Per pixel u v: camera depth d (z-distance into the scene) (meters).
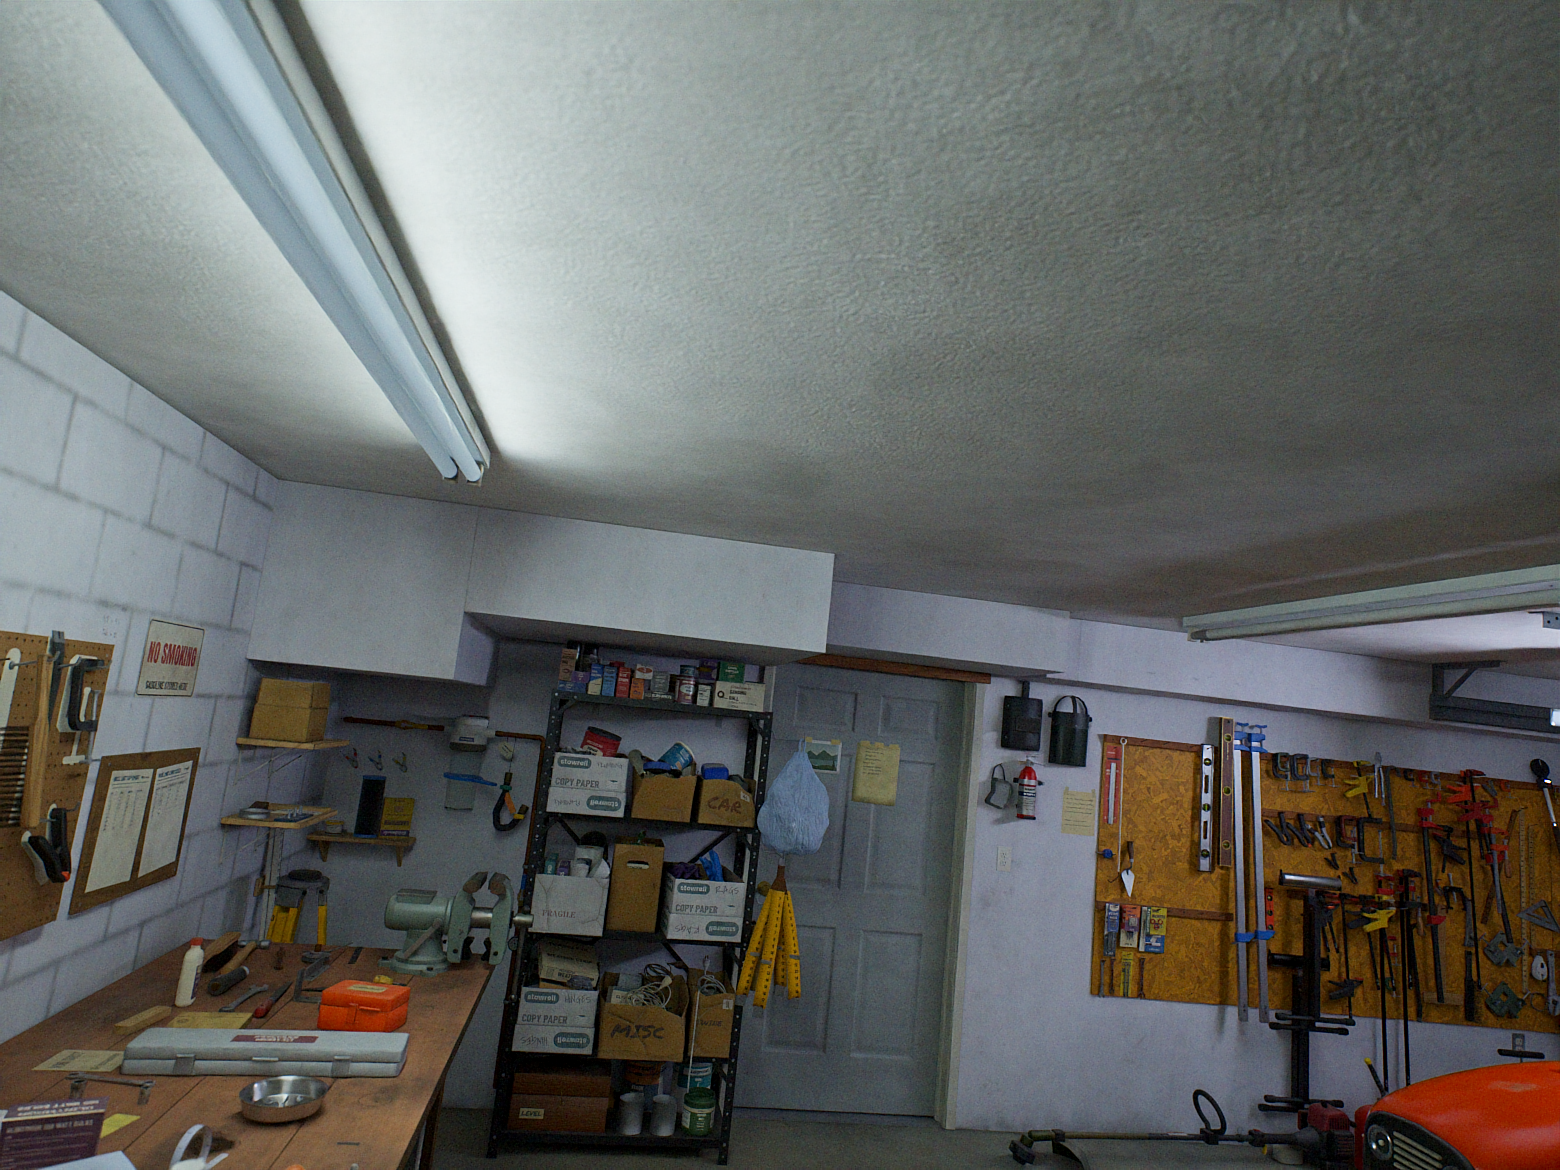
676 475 2.622
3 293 1.815
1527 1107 3.047
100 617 2.271
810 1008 4.566
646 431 2.242
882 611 4.187
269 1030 2.152
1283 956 4.814
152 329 1.921
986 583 3.822
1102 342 1.515
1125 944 4.720
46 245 1.585
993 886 4.677
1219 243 1.203
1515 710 4.796
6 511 1.895
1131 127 1.002
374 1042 2.136
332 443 2.674
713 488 2.725
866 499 2.667
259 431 2.629
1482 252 1.172
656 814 3.945
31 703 2.009
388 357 1.801
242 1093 1.862
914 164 1.101
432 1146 3.005
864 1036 4.592
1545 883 5.145
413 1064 2.179
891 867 4.706
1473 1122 3.015
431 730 4.341
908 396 1.837
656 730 4.502
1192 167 1.058
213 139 1.030
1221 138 1.006
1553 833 5.079
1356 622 3.263
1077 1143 4.507
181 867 2.893
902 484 2.472
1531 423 1.676
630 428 2.232
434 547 3.301
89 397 2.119
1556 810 5.206
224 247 1.514
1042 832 4.749
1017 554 3.199
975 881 4.666
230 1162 1.681
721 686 4.128
